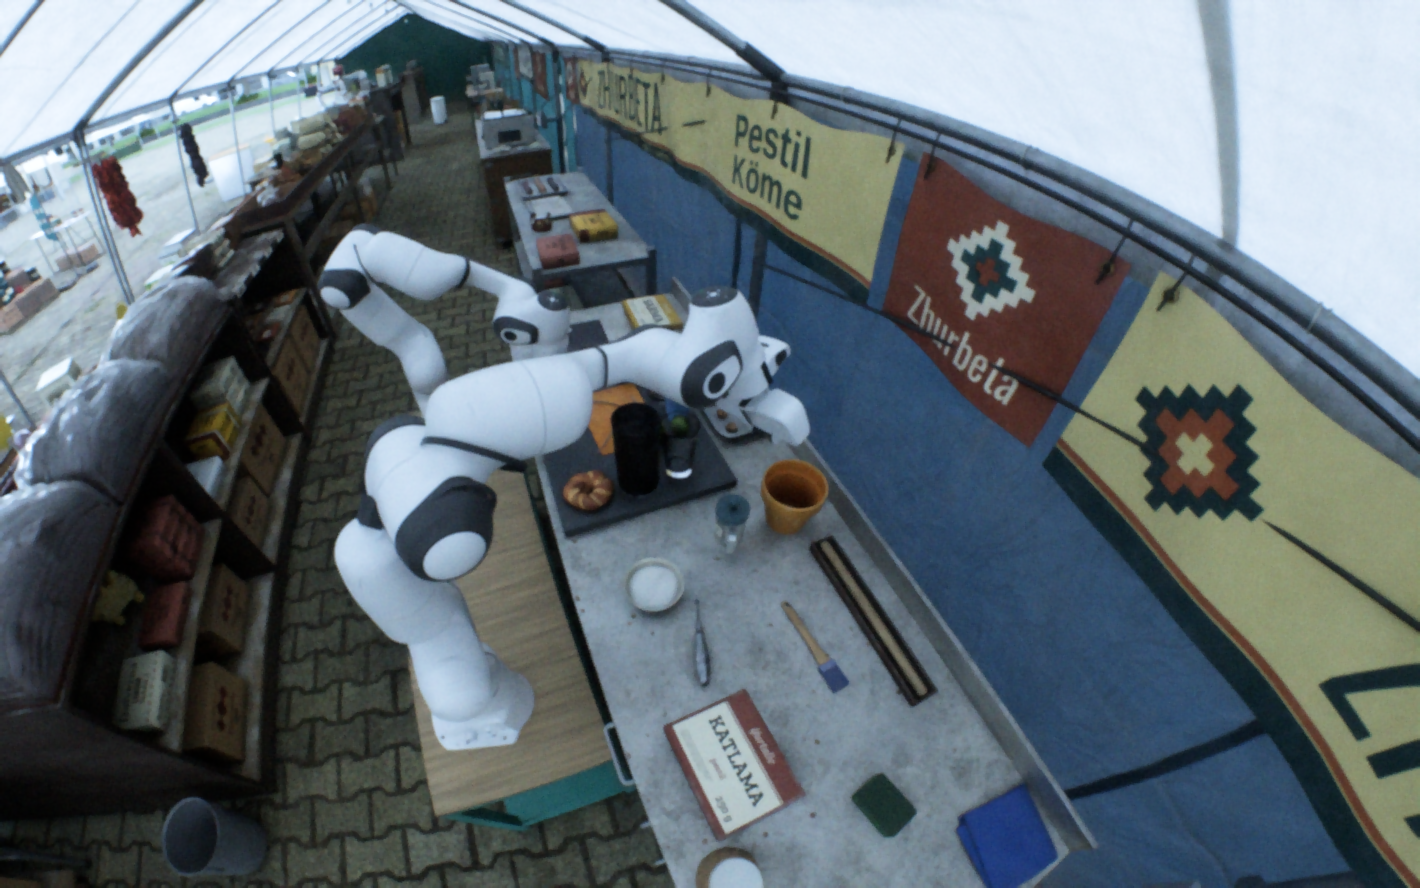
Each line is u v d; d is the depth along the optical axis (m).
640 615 0.934
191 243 1.849
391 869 1.067
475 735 0.813
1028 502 0.928
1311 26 0.127
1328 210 0.227
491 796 0.774
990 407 0.852
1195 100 0.272
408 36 10.571
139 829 0.901
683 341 0.676
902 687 0.818
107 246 2.880
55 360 2.902
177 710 0.896
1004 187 0.748
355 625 1.652
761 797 0.661
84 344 3.095
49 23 1.072
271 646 1.477
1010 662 1.035
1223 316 0.467
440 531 0.431
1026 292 0.726
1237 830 0.473
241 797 1.098
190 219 5.745
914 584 0.920
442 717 0.591
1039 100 0.494
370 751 1.327
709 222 2.046
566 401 0.523
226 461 1.572
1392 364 0.258
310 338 2.657
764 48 1.069
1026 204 0.718
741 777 0.684
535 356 1.165
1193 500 0.513
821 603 0.964
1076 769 0.853
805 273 1.488
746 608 0.954
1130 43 0.273
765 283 1.723
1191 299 0.467
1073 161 0.599
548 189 2.586
